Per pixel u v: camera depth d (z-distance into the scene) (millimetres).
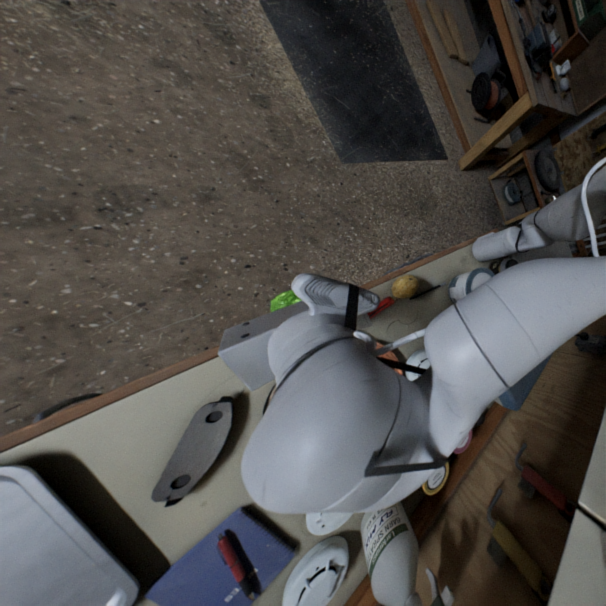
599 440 262
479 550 430
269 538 360
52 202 664
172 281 796
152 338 753
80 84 719
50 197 663
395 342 154
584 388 686
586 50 1452
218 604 318
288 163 1072
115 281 719
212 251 870
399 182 1473
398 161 1488
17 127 642
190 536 315
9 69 644
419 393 143
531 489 470
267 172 1014
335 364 111
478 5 1947
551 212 358
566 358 848
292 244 1045
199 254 846
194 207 852
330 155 1205
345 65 1318
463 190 1885
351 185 1261
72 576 256
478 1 1936
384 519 429
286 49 1122
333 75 1264
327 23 1276
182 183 839
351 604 417
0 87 632
